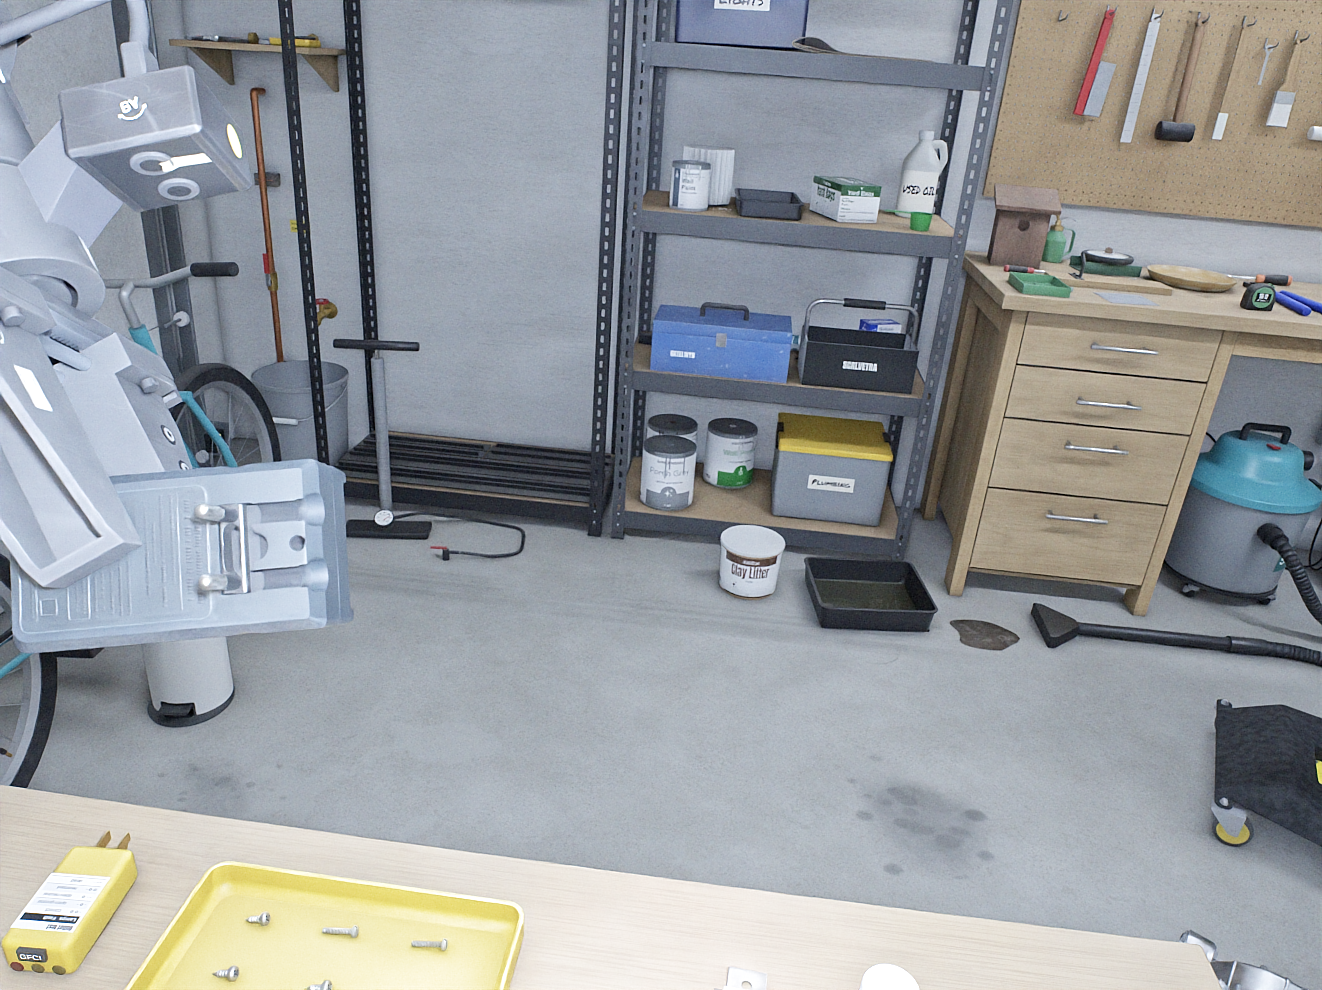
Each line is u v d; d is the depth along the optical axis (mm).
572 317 3186
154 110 284
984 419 2601
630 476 3179
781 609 2657
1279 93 2625
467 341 3260
